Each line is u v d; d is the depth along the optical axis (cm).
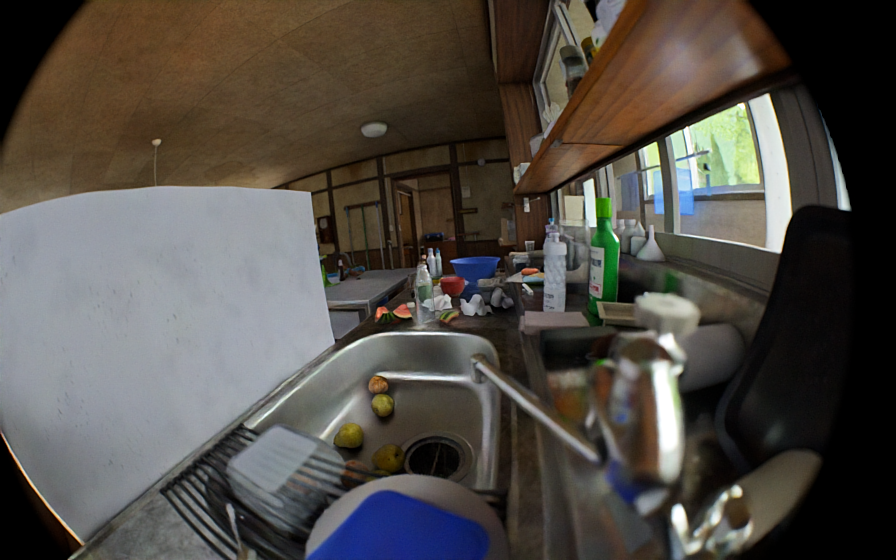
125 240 24.7
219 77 99.6
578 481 16.3
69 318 14.0
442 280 124.6
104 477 12.7
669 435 5.3
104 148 85.9
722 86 9.0
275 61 107.6
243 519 29.0
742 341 14.8
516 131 144.5
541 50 90.7
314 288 76.5
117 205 22.0
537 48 91.5
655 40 9.5
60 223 11.4
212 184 310.0
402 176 371.5
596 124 35.8
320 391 65.9
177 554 11.5
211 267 43.6
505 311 95.0
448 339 83.8
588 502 13.8
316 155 320.1
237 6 50.5
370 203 395.5
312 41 99.2
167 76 70.6
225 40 70.3
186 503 20.0
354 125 244.6
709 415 15.3
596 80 21.2
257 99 144.9
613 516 11.5
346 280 287.4
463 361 83.1
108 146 88.1
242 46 81.6
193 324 38.5
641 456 5.1
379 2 77.0
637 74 16.7
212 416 39.3
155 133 118.9
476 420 65.4
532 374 49.0
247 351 51.7
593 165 68.7
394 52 126.3
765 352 9.3
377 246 413.2
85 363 16.0
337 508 24.6
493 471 30.7
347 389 77.9
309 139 258.0
